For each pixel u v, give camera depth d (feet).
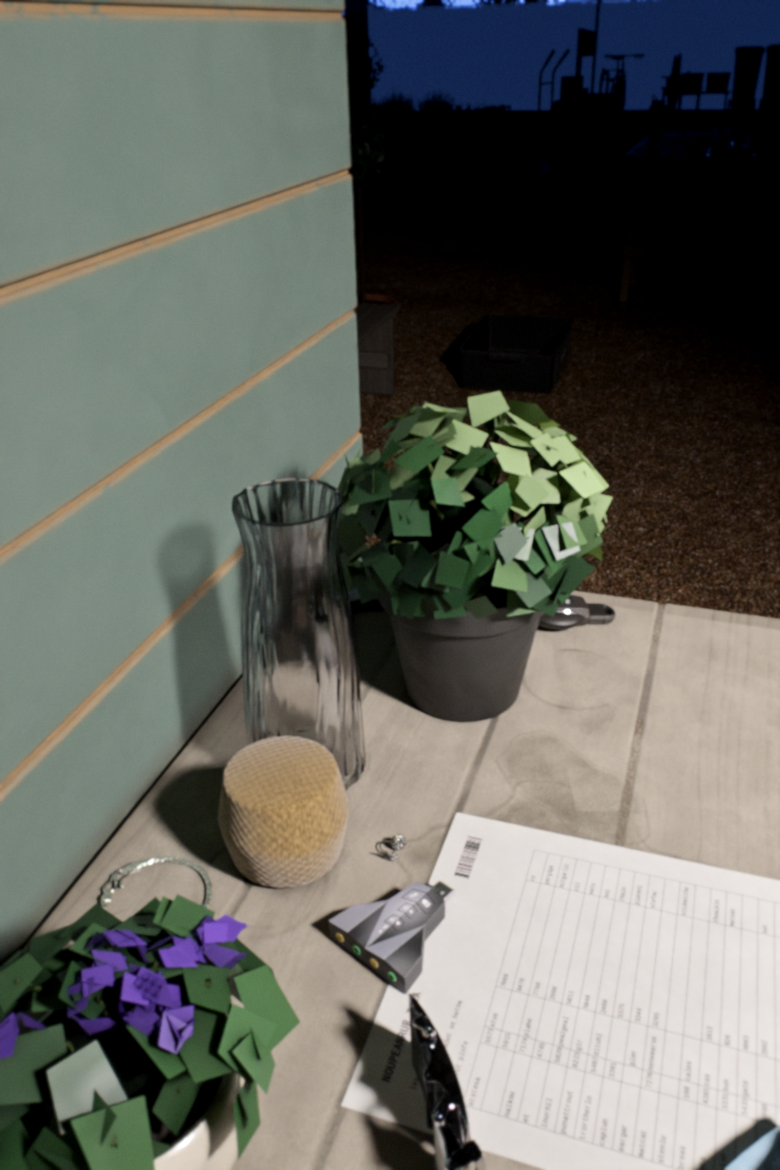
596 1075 1.545
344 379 3.022
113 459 1.891
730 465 11.092
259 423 2.493
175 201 1.975
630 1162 1.425
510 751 2.252
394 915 1.777
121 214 1.808
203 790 2.160
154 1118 1.279
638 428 12.202
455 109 63.019
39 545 1.719
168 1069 1.150
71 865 1.950
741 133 18.790
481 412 2.141
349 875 1.929
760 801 2.086
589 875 1.912
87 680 1.919
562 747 2.260
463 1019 1.639
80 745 1.921
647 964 1.726
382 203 28.851
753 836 1.996
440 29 62.455
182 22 1.910
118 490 1.929
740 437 11.818
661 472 10.955
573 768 2.194
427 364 14.767
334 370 2.932
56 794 1.867
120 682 2.029
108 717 2.004
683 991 1.676
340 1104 1.550
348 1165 1.434
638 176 17.085
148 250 1.906
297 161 2.486
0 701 1.677
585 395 13.327
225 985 1.263
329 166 2.681
